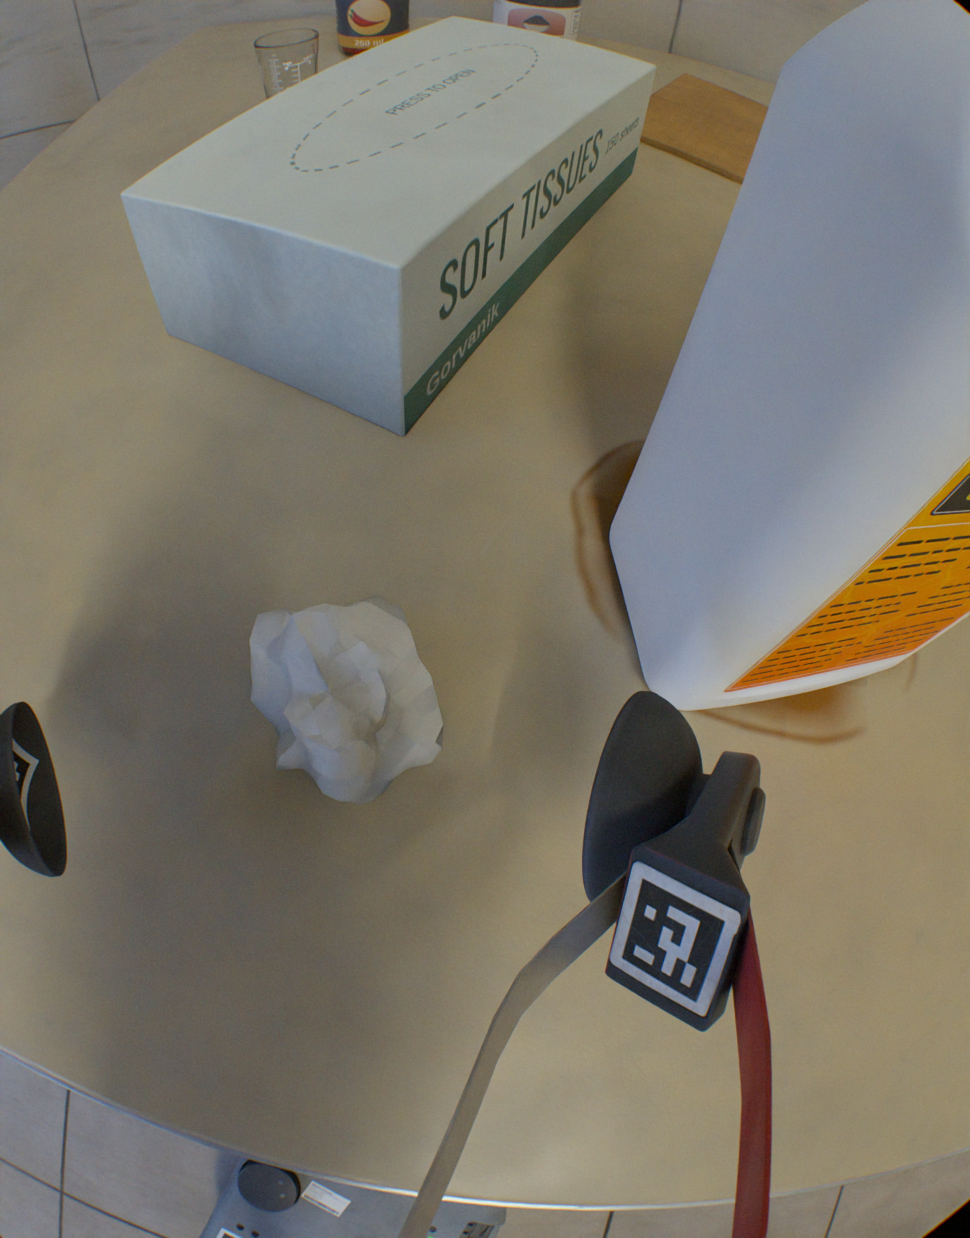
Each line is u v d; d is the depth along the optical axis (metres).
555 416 0.231
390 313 0.174
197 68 0.381
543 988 0.079
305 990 0.153
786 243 0.086
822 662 0.160
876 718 0.190
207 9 0.430
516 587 0.203
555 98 0.212
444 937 0.161
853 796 0.179
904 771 0.182
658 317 0.257
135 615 0.193
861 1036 0.147
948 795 0.179
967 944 0.157
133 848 0.165
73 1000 0.144
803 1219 0.618
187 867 0.164
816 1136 0.134
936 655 0.200
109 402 0.228
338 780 0.151
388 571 0.203
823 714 0.189
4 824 0.110
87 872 0.161
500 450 0.223
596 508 0.216
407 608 0.198
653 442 0.156
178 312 0.224
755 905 0.166
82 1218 0.576
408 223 0.167
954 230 0.052
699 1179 0.130
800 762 0.183
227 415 0.226
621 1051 0.149
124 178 0.302
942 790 0.180
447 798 0.177
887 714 0.190
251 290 0.194
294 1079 0.142
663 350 0.249
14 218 0.291
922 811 0.177
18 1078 0.670
